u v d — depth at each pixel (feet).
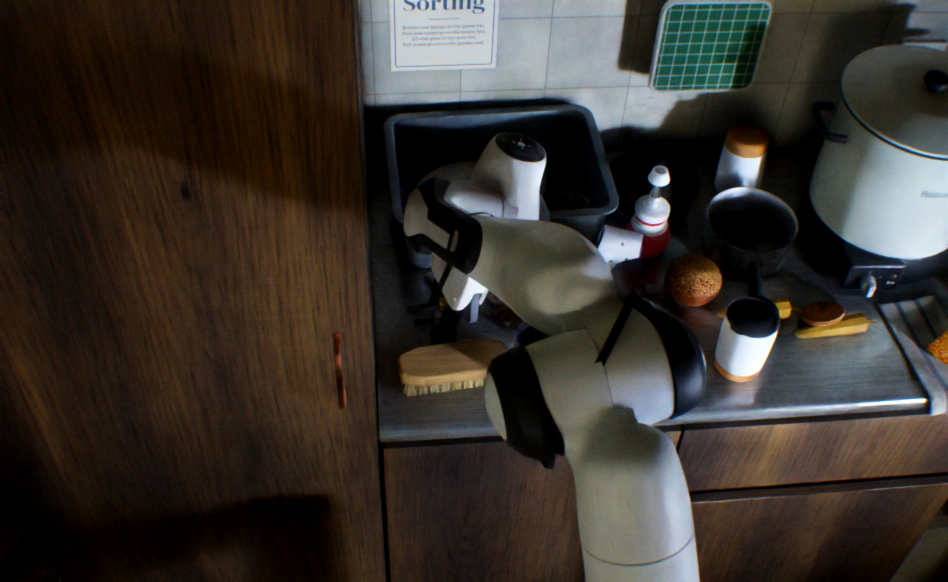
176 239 4.334
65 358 4.821
